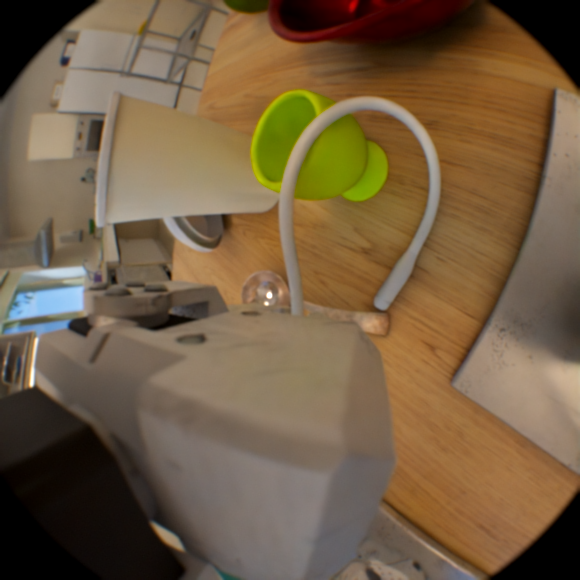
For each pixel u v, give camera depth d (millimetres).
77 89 1725
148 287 50
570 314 60
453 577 80
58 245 2581
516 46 51
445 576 85
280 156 124
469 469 98
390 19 57
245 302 200
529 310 75
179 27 2096
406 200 120
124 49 1793
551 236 64
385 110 78
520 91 61
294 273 101
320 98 81
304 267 183
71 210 2921
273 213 203
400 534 121
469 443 100
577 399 54
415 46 92
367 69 119
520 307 78
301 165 83
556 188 59
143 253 2865
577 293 57
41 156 1897
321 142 82
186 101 2446
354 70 126
